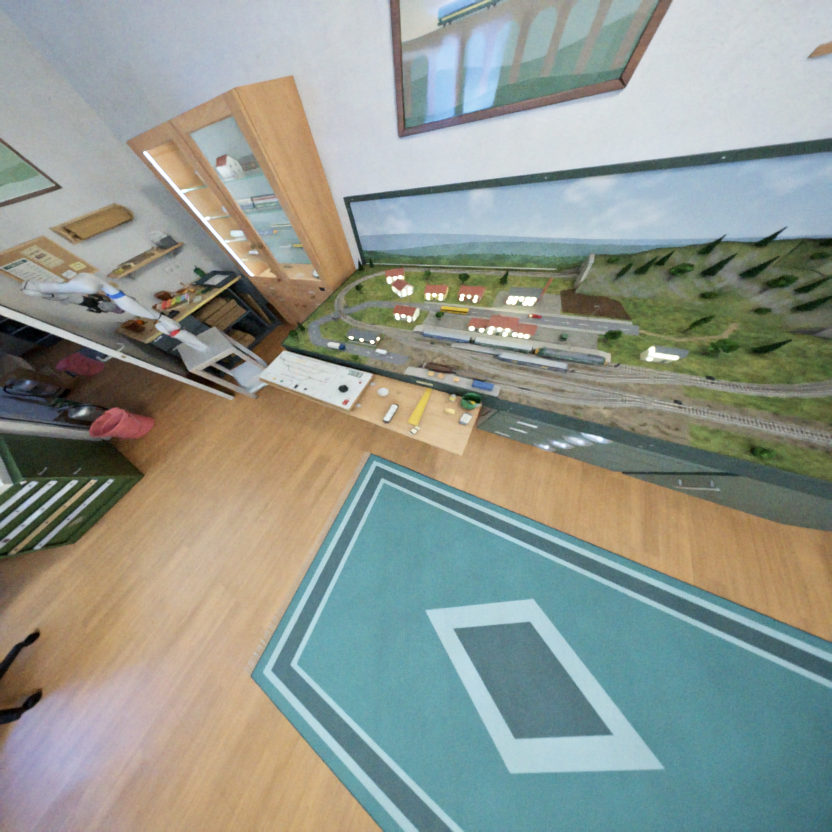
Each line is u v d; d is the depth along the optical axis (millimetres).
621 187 875
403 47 775
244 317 2572
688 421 687
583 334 955
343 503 1418
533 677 889
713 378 740
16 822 937
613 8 592
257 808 843
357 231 1523
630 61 641
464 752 823
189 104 1214
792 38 547
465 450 1463
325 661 1028
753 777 699
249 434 1897
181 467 1836
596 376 827
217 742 955
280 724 950
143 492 1768
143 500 1725
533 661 912
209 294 1992
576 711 827
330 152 1160
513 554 1115
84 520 1640
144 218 1853
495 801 758
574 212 997
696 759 732
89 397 2722
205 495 1645
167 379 2616
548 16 633
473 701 884
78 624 1319
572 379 844
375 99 921
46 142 1384
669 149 757
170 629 1217
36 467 1421
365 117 983
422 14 705
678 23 581
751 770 705
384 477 1461
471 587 1076
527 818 731
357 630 1067
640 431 697
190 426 2091
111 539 1590
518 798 753
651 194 861
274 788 861
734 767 713
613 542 1072
